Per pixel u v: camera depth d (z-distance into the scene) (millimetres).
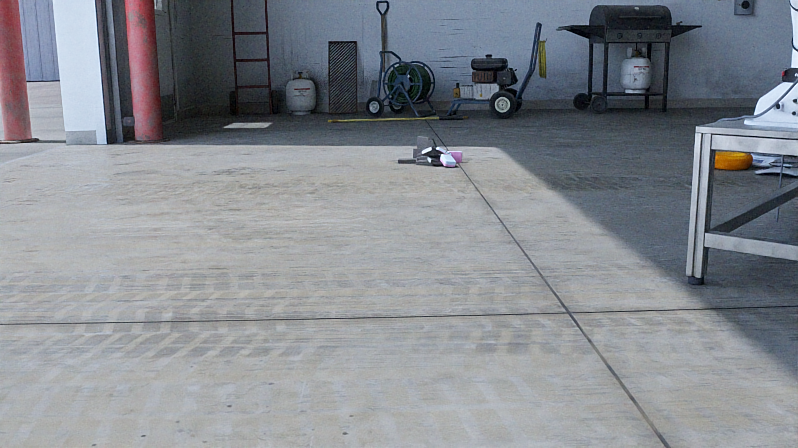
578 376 1378
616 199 3054
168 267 2142
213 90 8117
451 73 8155
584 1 8032
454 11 8016
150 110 5396
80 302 1837
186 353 1511
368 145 5030
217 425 1210
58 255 2289
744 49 8189
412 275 2033
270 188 3423
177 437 1172
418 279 1996
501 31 8075
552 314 1711
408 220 2715
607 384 1342
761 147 1744
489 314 1719
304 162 4258
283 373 1411
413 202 3048
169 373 1414
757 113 1867
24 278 2047
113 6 5606
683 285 1908
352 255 2247
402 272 2063
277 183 3557
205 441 1159
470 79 8175
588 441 1143
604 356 1467
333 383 1365
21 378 1393
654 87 8251
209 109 8139
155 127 5439
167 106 7057
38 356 1498
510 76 7042
